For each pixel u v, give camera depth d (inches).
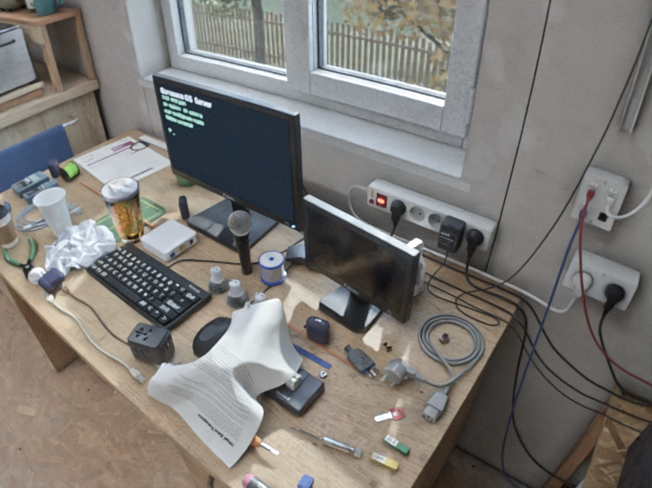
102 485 53.93
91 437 59.10
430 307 37.69
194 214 48.13
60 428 59.90
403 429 29.35
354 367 33.20
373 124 46.15
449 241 37.96
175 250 42.48
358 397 31.32
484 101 33.37
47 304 38.11
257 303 36.03
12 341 71.71
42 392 64.34
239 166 40.94
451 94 38.93
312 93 48.13
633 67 24.95
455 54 36.83
